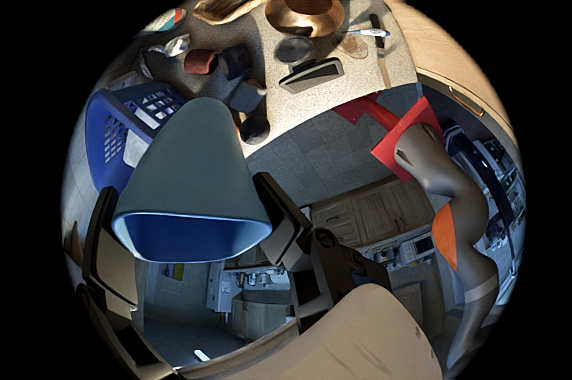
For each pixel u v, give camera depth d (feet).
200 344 4.254
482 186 2.113
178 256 0.210
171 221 0.223
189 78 0.658
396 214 4.593
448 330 1.601
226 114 0.234
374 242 4.661
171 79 0.585
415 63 0.455
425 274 4.081
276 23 0.313
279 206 0.185
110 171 0.687
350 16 0.275
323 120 3.793
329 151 4.768
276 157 4.956
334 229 5.846
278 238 0.197
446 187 0.890
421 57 0.327
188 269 8.861
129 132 0.646
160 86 0.512
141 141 0.862
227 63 0.565
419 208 4.092
